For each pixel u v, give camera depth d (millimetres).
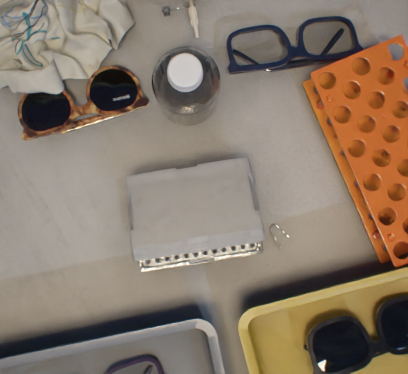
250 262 668
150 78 675
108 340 597
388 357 662
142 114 674
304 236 669
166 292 668
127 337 597
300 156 672
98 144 673
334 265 668
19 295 668
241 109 674
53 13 663
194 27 670
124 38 677
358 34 676
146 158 672
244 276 668
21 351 666
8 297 668
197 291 668
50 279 669
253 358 596
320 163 672
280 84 675
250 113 674
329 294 597
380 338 636
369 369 661
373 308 663
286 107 674
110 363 662
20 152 673
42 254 669
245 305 667
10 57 670
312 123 673
